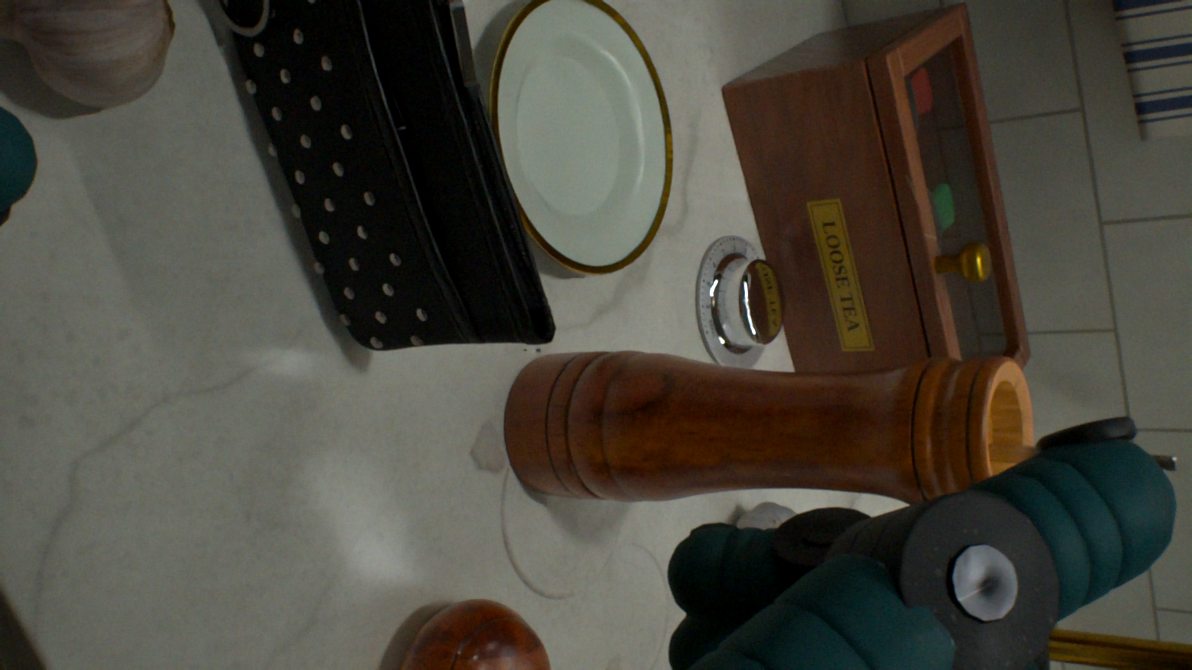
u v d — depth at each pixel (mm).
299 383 372
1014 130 692
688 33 569
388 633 400
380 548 398
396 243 344
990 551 97
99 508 315
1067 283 716
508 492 452
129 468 323
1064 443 112
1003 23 666
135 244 326
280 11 334
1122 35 564
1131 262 687
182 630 335
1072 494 104
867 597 94
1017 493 104
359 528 391
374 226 346
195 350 341
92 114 317
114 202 321
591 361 444
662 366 422
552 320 332
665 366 422
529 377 452
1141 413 726
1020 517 100
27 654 305
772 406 386
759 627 95
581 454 426
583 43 483
